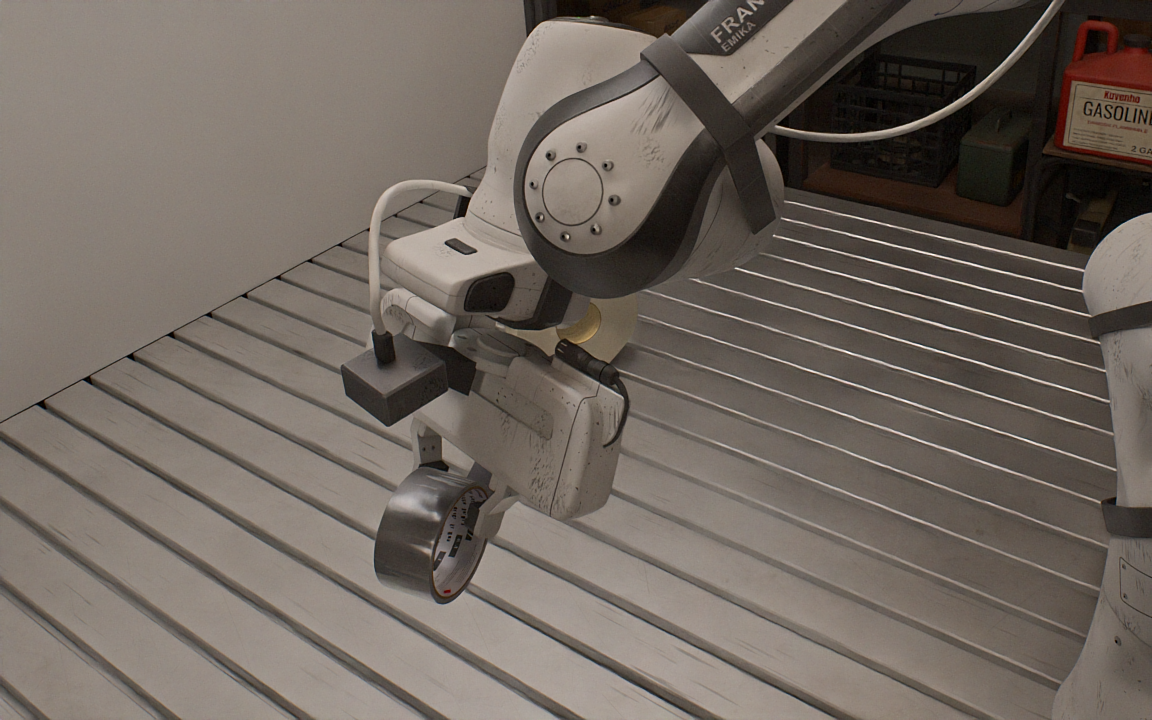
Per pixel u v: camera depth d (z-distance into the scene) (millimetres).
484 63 1676
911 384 1129
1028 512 945
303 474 1033
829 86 4435
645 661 813
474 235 593
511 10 1705
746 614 851
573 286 490
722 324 1255
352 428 1098
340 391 1160
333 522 969
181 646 844
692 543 926
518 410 600
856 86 2974
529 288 579
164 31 1200
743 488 989
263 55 1320
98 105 1152
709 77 457
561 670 808
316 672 816
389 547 595
